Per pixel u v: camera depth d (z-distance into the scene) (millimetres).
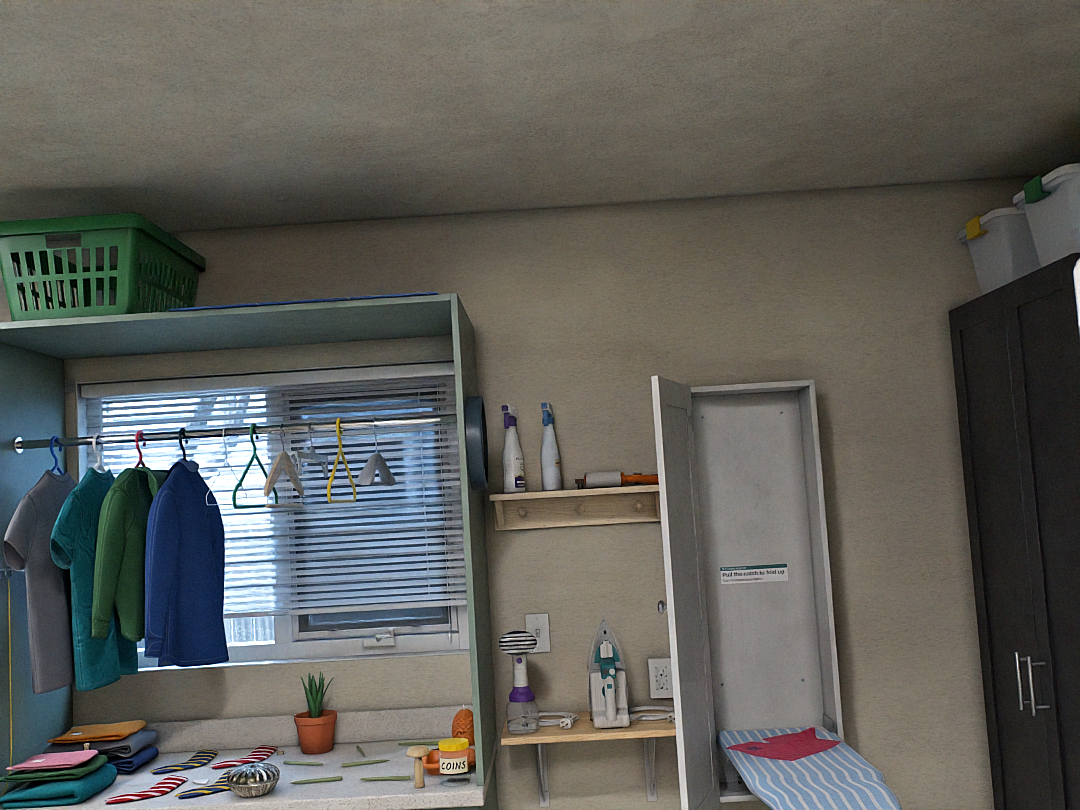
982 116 2716
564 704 3219
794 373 3279
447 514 3309
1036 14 2123
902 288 3290
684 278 3311
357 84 2270
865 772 2551
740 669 3203
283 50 2081
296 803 2609
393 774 2804
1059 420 2621
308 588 3301
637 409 3283
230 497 3325
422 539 3308
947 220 3303
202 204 3077
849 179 3218
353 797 2609
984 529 3122
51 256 2788
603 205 3336
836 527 3238
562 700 3220
